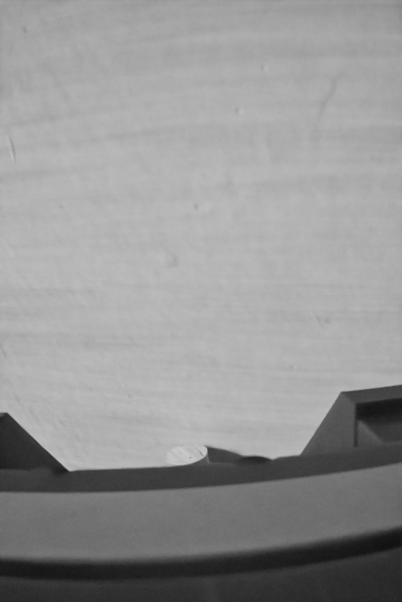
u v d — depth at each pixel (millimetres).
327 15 86
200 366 142
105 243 126
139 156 111
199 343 138
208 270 124
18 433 57
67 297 138
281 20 89
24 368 160
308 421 146
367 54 89
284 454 157
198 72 98
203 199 114
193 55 96
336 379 135
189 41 94
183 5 90
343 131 99
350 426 53
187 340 138
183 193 114
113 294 134
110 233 124
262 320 129
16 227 129
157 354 143
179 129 106
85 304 138
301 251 116
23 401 170
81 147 112
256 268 121
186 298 130
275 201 111
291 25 89
